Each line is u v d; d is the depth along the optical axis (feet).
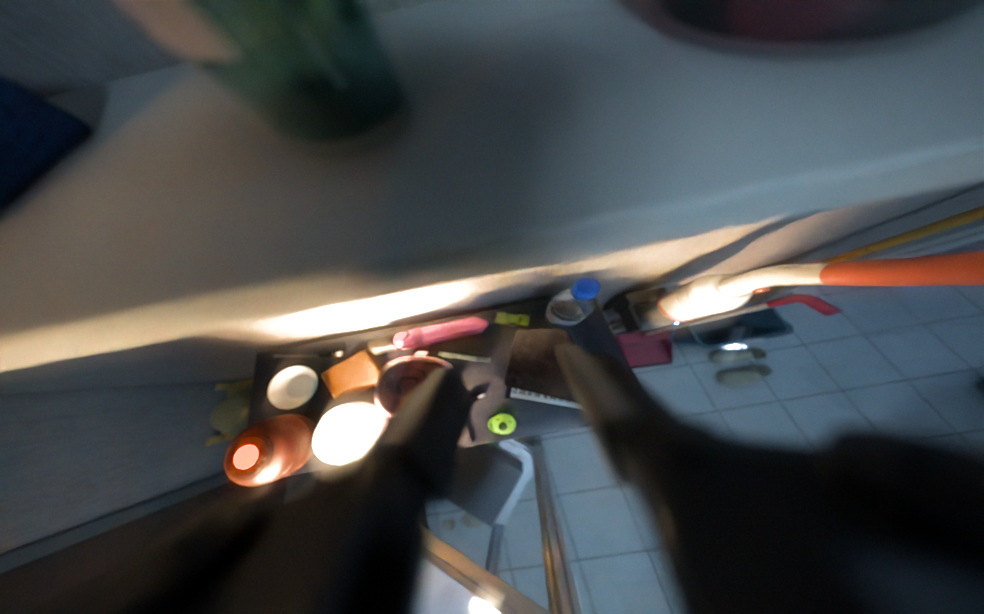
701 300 1.227
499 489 2.947
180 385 2.670
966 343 3.654
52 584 1.721
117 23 0.264
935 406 3.413
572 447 3.715
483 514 2.871
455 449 0.193
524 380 1.046
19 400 1.809
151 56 0.292
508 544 3.364
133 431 2.266
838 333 3.899
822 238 1.528
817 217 1.168
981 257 0.539
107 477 2.060
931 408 3.409
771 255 1.719
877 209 1.203
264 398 1.577
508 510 3.147
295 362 1.650
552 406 1.368
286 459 1.200
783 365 3.815
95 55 0.283
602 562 3.188
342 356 1.628
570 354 0.206
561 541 1.700
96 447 2.055
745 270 2.055
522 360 1.095
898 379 3.579
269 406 1.553
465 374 1.490
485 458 3.088
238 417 2.514
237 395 2.642
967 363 3.559
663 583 3.051
